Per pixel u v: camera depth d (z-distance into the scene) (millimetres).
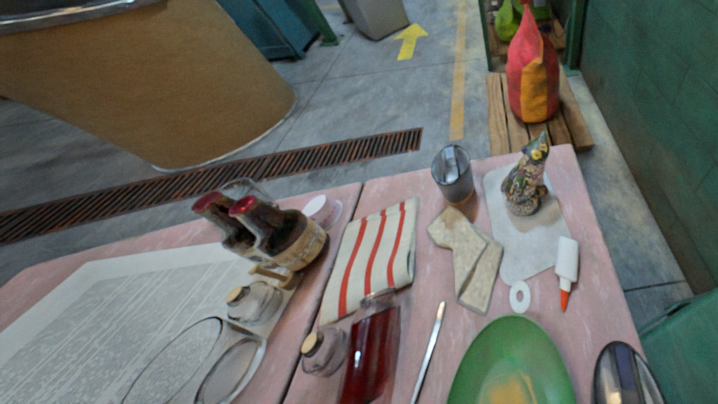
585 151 1466
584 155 1452
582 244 566
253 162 1543
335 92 1923
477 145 1527
